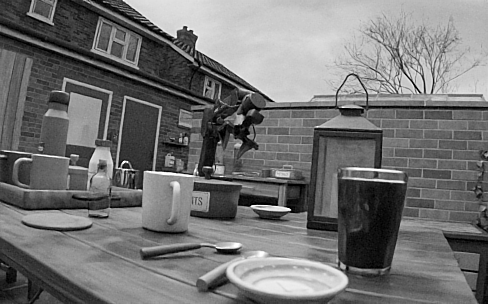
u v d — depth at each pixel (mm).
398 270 343
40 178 547
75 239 345
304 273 276
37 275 253
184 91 6880
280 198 2180
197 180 671
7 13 6130
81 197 538
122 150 5734
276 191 2200
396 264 371
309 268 278
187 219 486
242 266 264
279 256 390
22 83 2480
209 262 335
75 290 221
